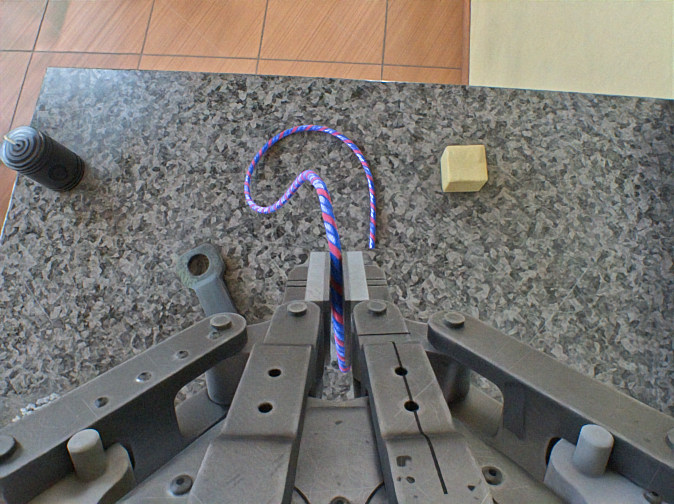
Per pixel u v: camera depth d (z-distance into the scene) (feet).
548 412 0.264
